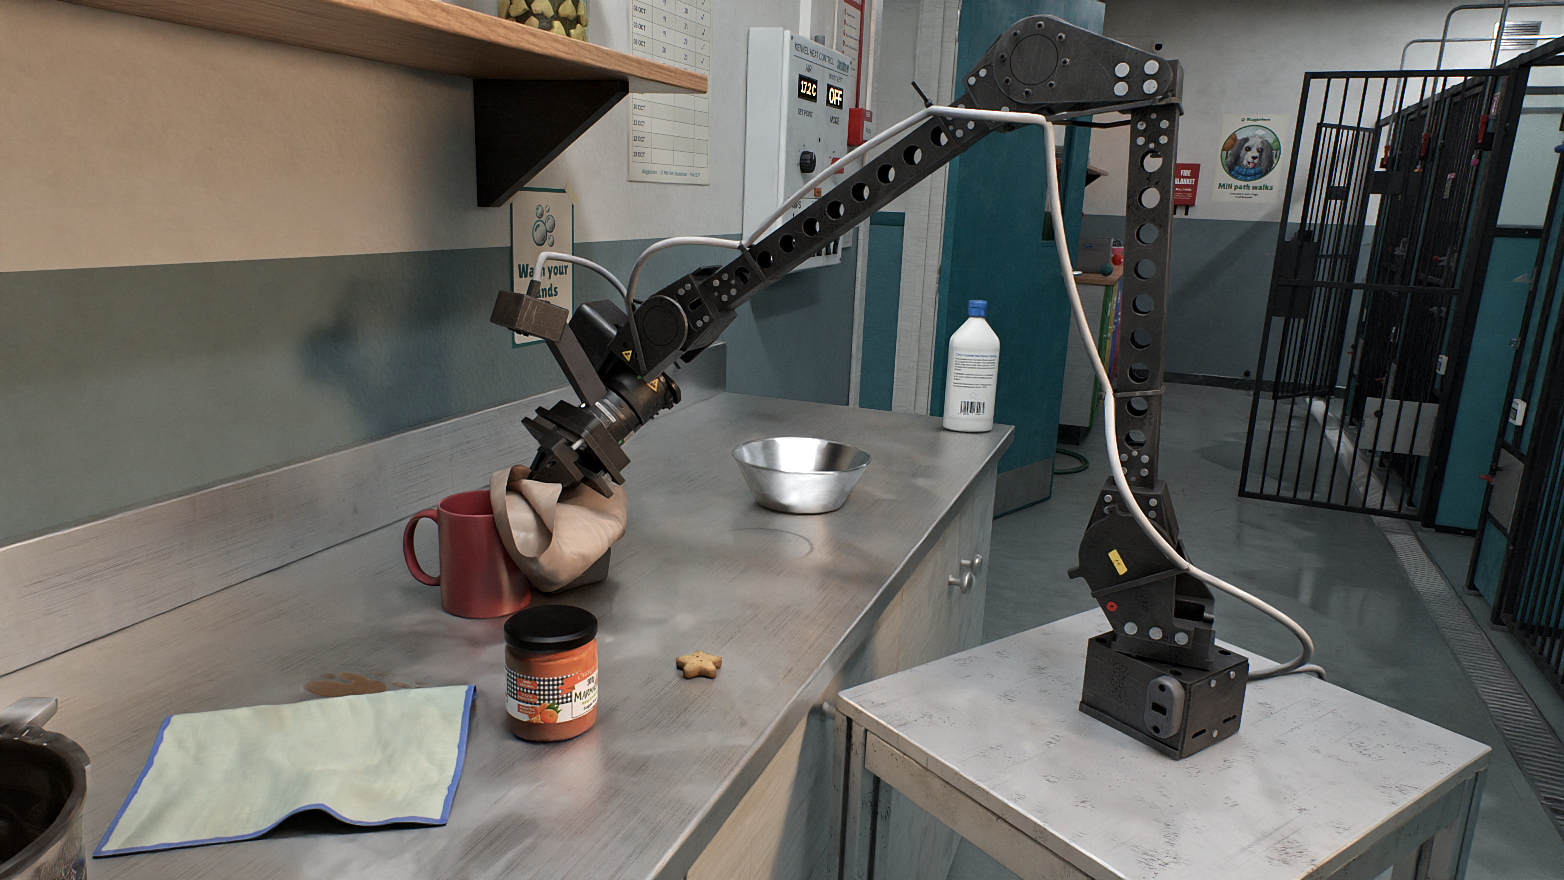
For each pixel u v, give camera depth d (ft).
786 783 2.892
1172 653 2.728
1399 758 2.747
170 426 3.012
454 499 3.148
